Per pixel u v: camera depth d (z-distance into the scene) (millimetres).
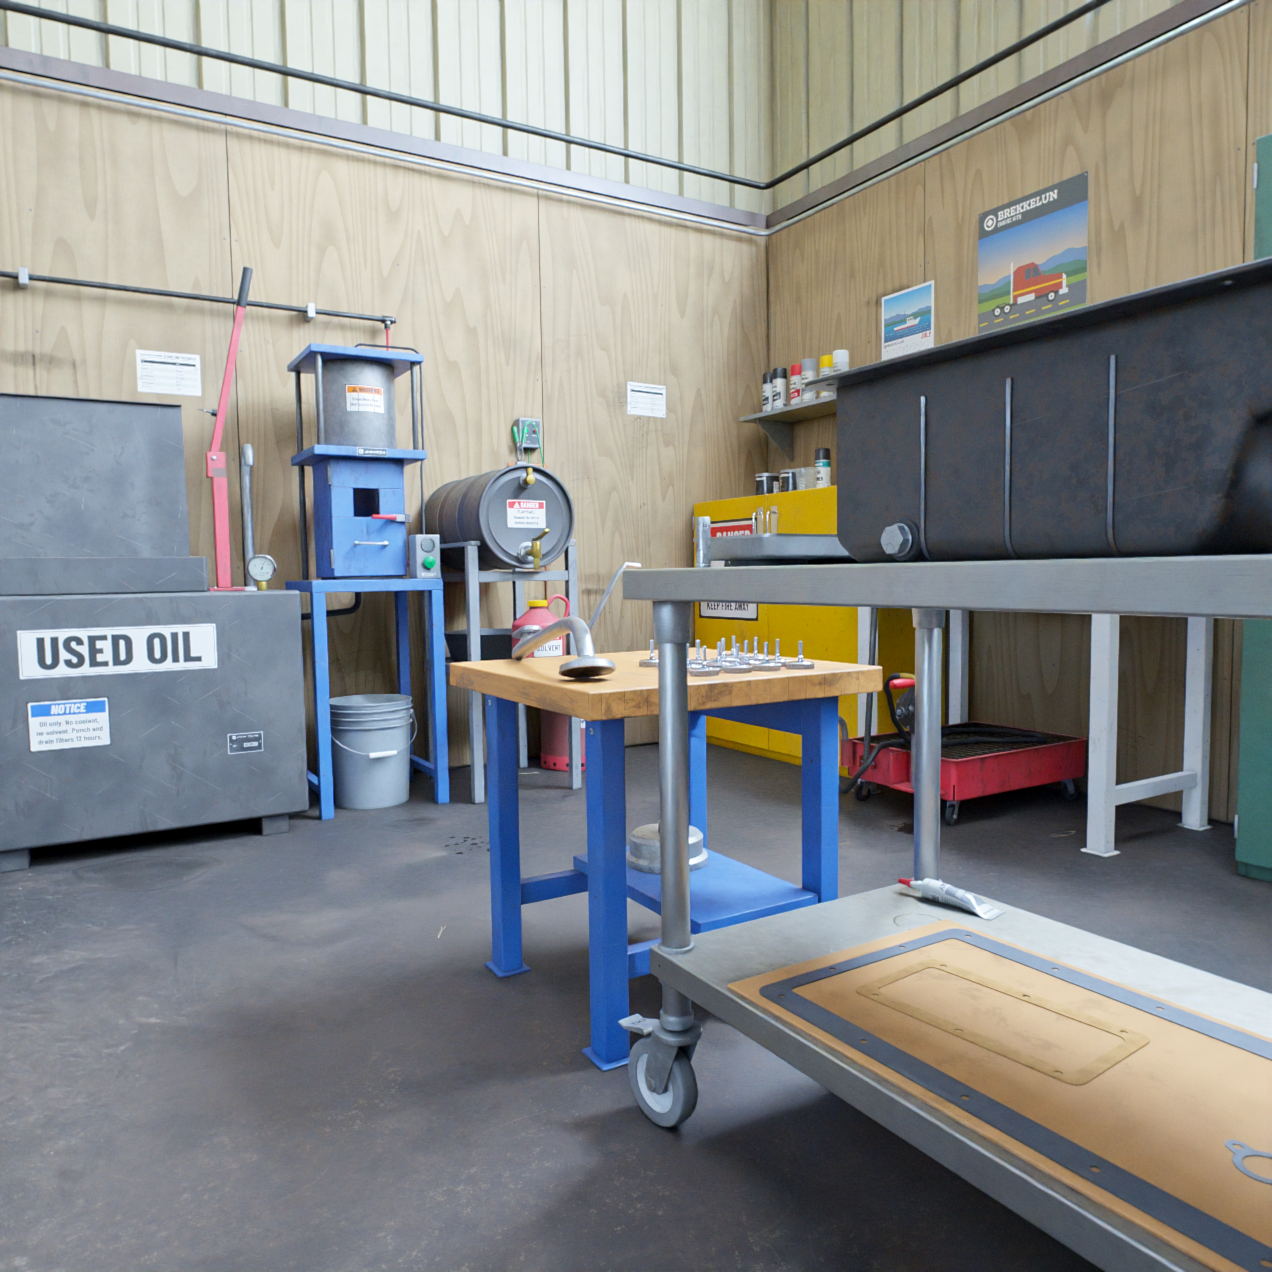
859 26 4307
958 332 3685
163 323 3317
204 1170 1284
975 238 3594
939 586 843
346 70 3773
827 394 4119
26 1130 1382
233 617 2874
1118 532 779
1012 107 3428
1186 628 2991
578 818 3130
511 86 4128
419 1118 1404
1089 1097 936
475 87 4051
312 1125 1389
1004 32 3664
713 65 4652
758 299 4622
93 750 2703
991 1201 1197
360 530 3253
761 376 4656
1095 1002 1141
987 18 3726
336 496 3206
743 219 4550
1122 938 2042
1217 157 2835
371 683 3763
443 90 3977
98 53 3365
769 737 4055
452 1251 1124
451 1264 1102
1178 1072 979
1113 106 3102
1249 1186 796
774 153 4852
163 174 3290
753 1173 1263
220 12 3531
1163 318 737
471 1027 1687
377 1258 1113
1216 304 703
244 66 3360
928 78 3990
